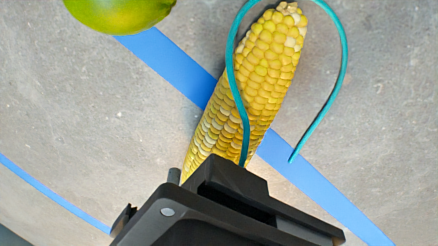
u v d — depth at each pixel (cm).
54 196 38.0
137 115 24.3
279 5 14.8
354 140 22.3
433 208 26.8
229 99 16.8
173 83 21.5
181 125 24.2
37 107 25.8
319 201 28.2
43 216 44.7
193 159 21.4
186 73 20.7
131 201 34.0
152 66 20.7
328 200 27.9
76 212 39.8
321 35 17.2
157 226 9.8
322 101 20.4
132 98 23.1
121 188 32.5
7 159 34.2
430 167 22.9
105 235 43.4
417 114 19.6
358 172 24.7
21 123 28.1
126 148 27.4
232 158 19.2
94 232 43.6
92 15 12.3
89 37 19.8
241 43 16.5
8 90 25.0
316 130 22.3
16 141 30.7
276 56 14.8
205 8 17.3
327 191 27.0
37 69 22.5
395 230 30.3
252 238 10.2
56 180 34.6
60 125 27.0
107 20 12.7
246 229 9.9
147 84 21.9
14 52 21.6
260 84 15.8
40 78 23.2
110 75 21.9
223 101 17.2
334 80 19.1
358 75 18.5
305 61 18.6
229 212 10.0
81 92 23.5
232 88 15.0
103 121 25.5
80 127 26.6
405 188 25.2
